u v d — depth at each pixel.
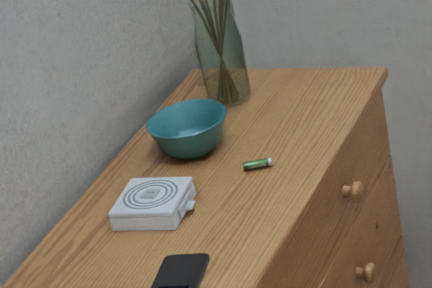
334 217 2.079
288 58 2.641
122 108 2.250
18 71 1.938
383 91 2.597
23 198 1.963
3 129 1.905
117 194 2.054
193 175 2.061
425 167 2.658
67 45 2.069
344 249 2.132
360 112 2.151
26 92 1.961
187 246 1.866
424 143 2.627
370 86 2.229
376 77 2.258
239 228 1.883
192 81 2.400
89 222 1.989
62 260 1.900
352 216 2.167
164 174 2.084
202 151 2.084
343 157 2.112
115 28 2.216
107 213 2.003
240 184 2.003
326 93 2.239
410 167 2.672
